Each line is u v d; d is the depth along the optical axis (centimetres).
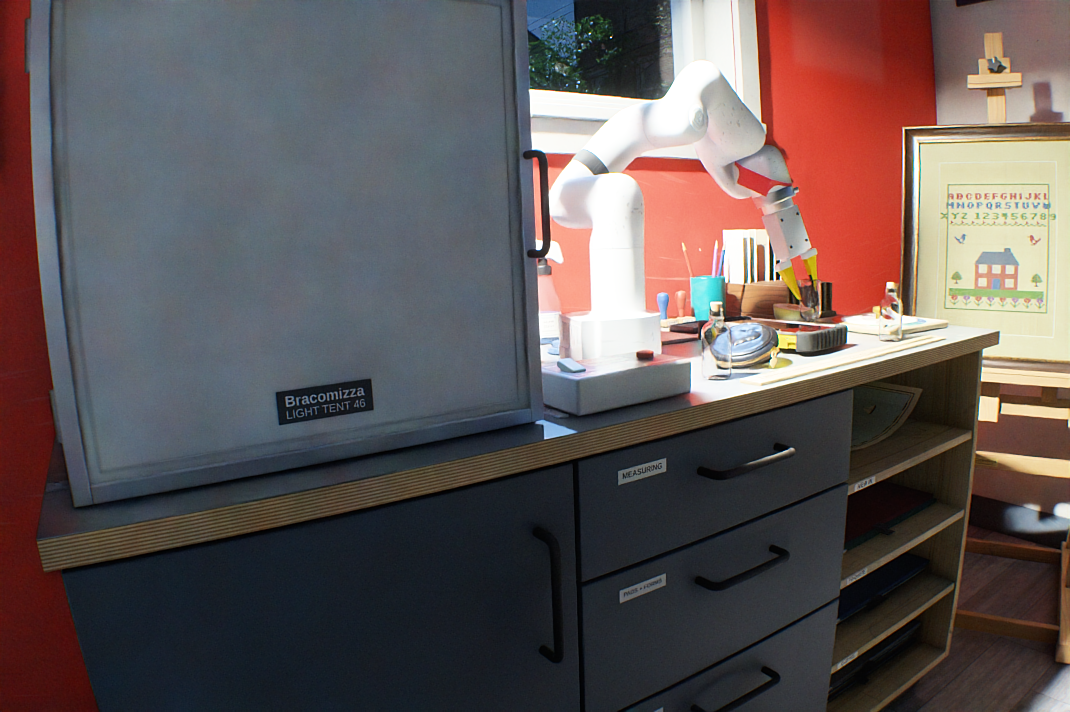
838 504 104.2
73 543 49.7
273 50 59.2
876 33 196.6
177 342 57.9
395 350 68.9
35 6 47.5
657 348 107.9
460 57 68.8
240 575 58.3
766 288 152.6
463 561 70.2
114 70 52.3
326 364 65.4
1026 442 207.0
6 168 90.5
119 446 56.0
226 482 61.8
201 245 58.2
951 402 136.1
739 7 162.1
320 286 64.2
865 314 146.8
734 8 162.7
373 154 65.4
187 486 59.0
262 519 58.0
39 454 97.3
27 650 97.5
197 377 59.1
